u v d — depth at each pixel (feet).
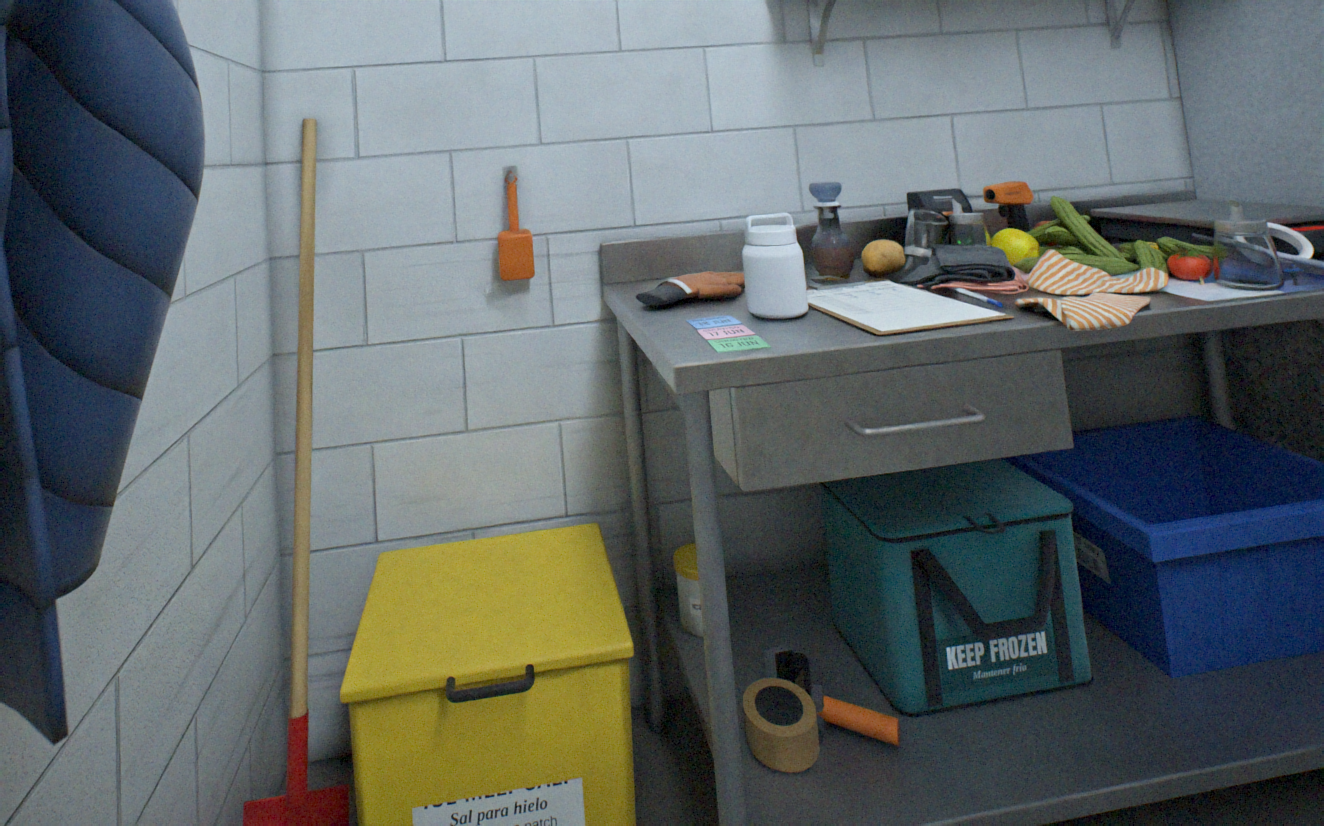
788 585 4.657
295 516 4.029
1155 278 3.639
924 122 5.349
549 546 4.342
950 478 4.120
